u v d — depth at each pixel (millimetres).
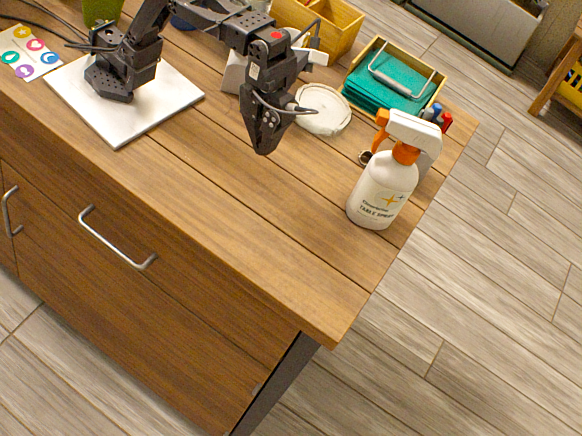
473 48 2644
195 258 877
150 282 1004
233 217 859
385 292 1783
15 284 1486
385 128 777
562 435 1645
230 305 904
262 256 835
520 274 1967
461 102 2415
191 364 1119
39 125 873
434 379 1655
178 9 724
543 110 2567
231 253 824
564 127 2542
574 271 2047
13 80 895
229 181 893
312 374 1573
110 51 848
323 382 1568
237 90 992
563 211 2213
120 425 1361
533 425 1643
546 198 2227
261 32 687
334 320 806
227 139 939
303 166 948
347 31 1057
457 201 2079
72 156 871
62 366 1402
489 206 2110
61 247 1128
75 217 1015
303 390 1540
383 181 829
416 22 2678
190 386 1192
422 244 1926
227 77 972
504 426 1620
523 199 2185
